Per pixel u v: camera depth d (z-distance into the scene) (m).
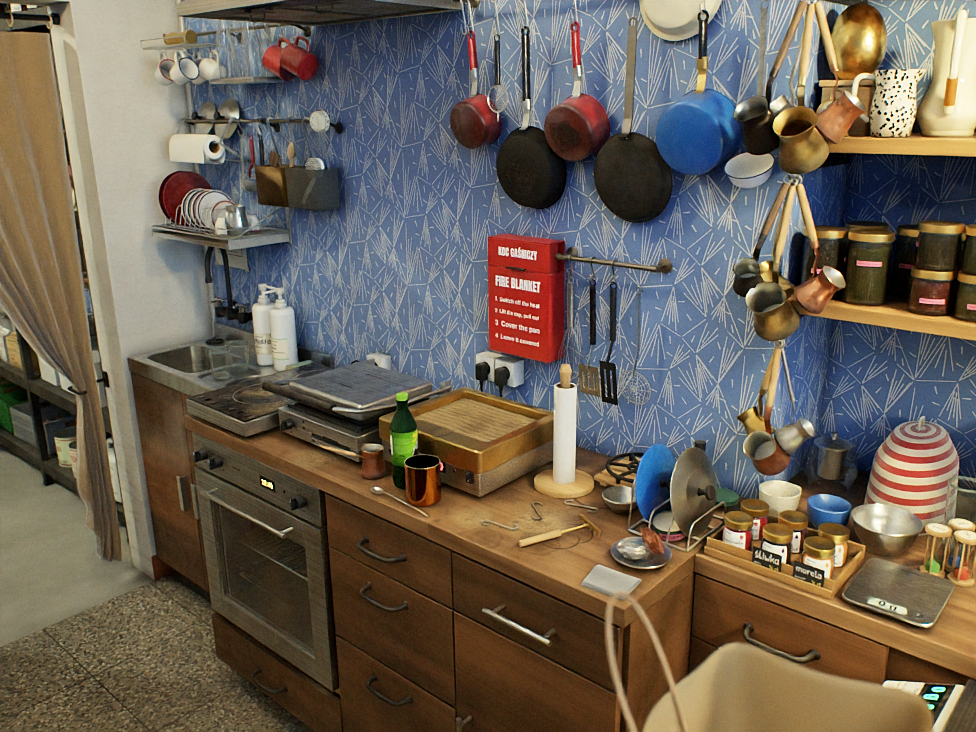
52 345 2.953
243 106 2.843
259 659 2.484
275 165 2.621
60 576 3.348
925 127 1.557
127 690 2.688
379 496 1.926
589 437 2.164
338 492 2.003
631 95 1.789
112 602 3.168
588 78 1.925
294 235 2.816
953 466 1.738
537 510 1.850
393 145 2.402
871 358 1.960
